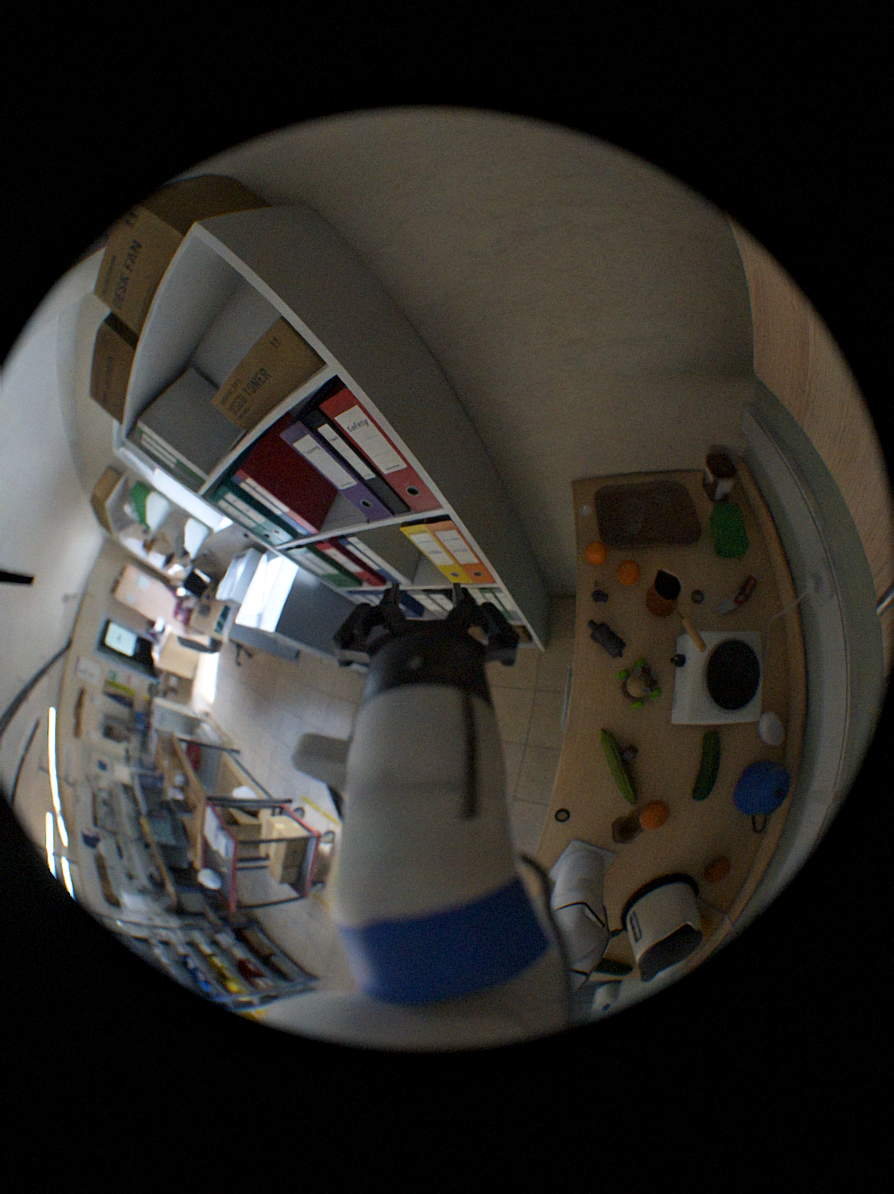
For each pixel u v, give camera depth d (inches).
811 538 7.32
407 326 18.71
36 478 20.60
